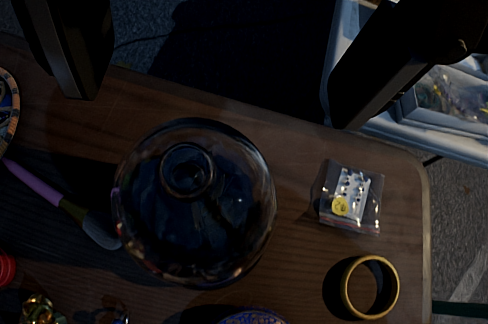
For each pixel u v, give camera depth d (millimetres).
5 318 111
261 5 1353
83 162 210
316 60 1376
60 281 157
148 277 205
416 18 61
